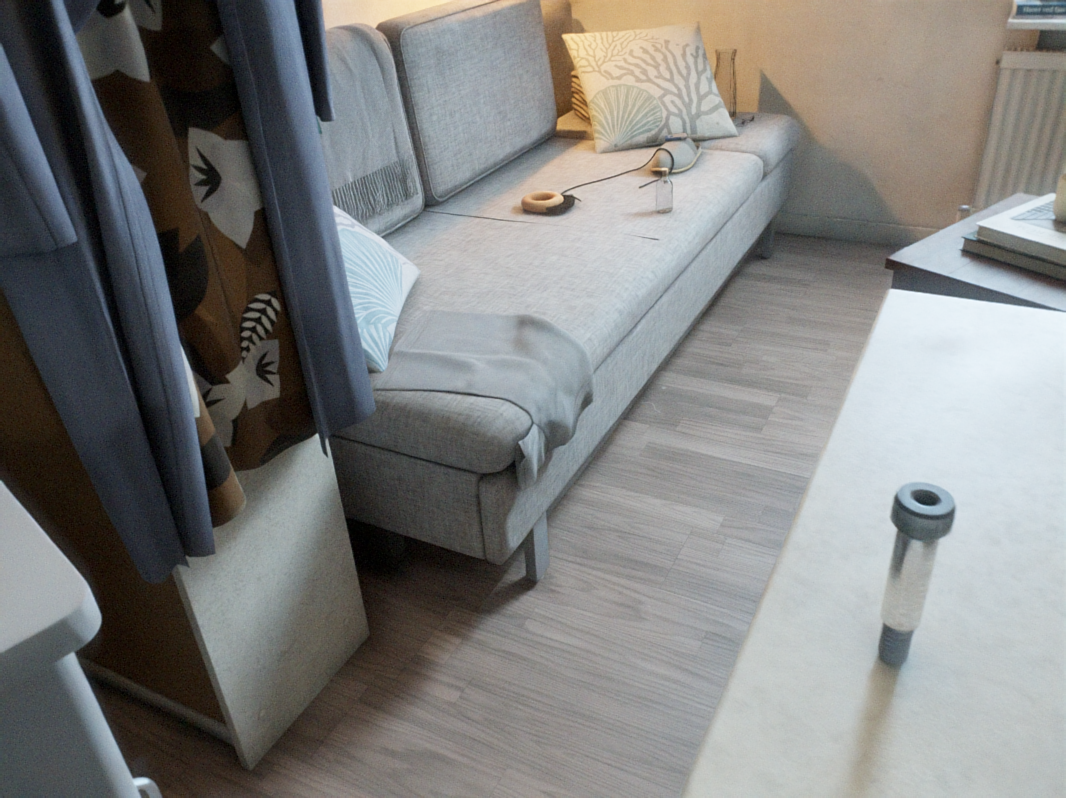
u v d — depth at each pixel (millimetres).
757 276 2815
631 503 1869
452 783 1323
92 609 481
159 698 1386
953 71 2644
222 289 1066
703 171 2359
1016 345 298
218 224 1062
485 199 2262
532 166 2479
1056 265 1518
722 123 2603
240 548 1244
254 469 1238
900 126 2785
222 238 1069
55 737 501
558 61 2956
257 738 1360
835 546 218
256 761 1369
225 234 1070
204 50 968
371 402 1280
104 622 1354
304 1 1050
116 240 855
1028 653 186
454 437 1380
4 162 747
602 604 1622
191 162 1017
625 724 1395
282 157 1049
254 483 1244
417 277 1818
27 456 1202
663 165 2325
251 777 1352
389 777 1338
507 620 1602
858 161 2895
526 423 1418
